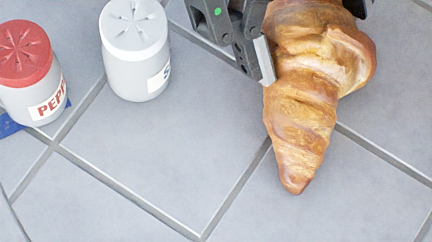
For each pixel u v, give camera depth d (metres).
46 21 0.566
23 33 0.482
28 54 0.479
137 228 0.520
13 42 0.480
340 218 0.526
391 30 0.572
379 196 0.531
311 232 0.522
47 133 0.539
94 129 0.541
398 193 0.532
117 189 0.529
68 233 0.518
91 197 0.526
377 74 0.560
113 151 0.536
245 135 0.543
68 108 0.546
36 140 0.537
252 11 0.481
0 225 0.518
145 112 0.546
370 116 0.550
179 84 0.553
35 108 0.510
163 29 0.486
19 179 0.528
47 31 0.564
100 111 0.545
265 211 0.526
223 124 0.545
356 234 0.523
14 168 0.531
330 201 0.529
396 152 0.542
